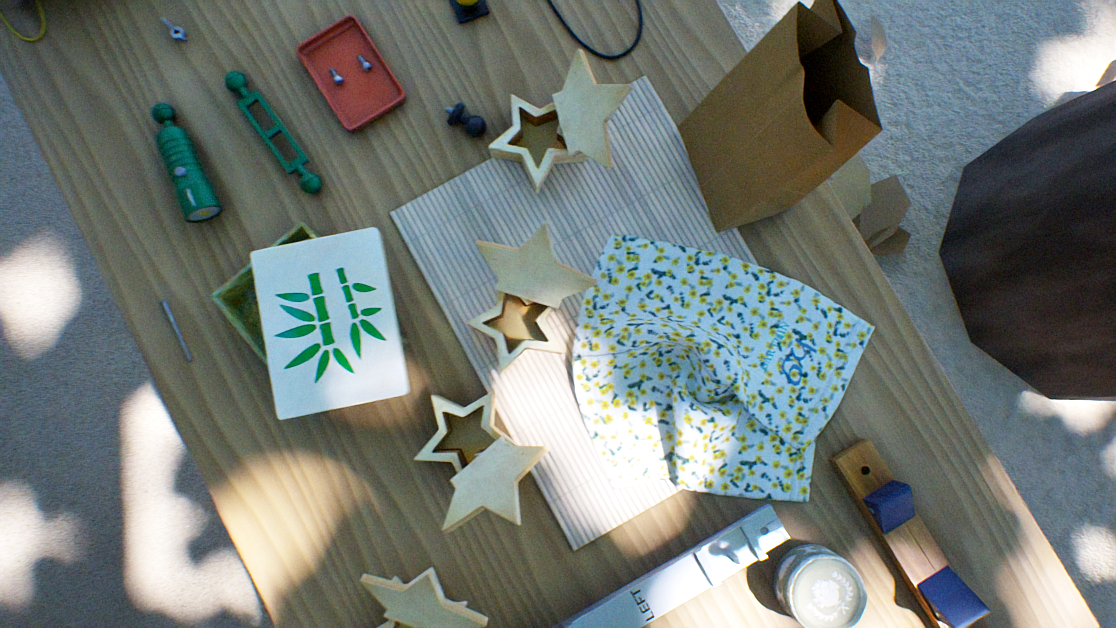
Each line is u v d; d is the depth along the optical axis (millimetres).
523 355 854
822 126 632
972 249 1584
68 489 1628
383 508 840
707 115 804
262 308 799
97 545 1615
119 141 886
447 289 862
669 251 864
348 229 874
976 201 1616
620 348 822
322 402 788
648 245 865
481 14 896
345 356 793
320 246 806
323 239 807
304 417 851
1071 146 1362
